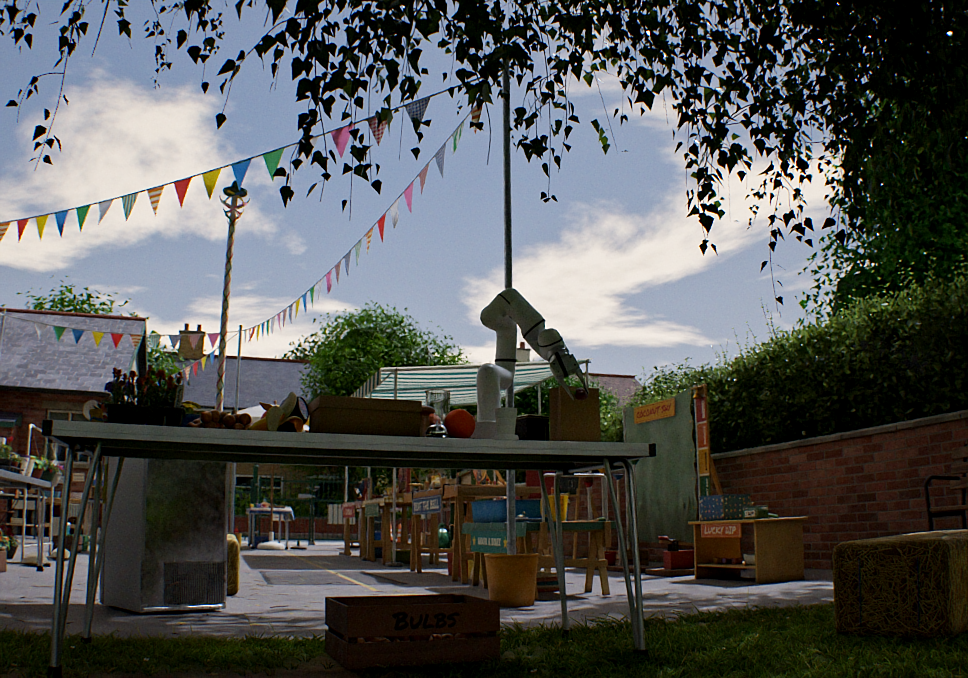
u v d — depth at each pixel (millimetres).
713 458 7819
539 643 2907
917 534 2939
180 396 2152
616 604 4275
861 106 2019
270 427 2221
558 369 2585
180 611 3680
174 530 3619
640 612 2470
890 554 2567
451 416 2470
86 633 2404
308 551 12619
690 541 7238
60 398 15410
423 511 6924
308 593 4972
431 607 2442
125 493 3630
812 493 6452
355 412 2313
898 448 5592
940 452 5210
